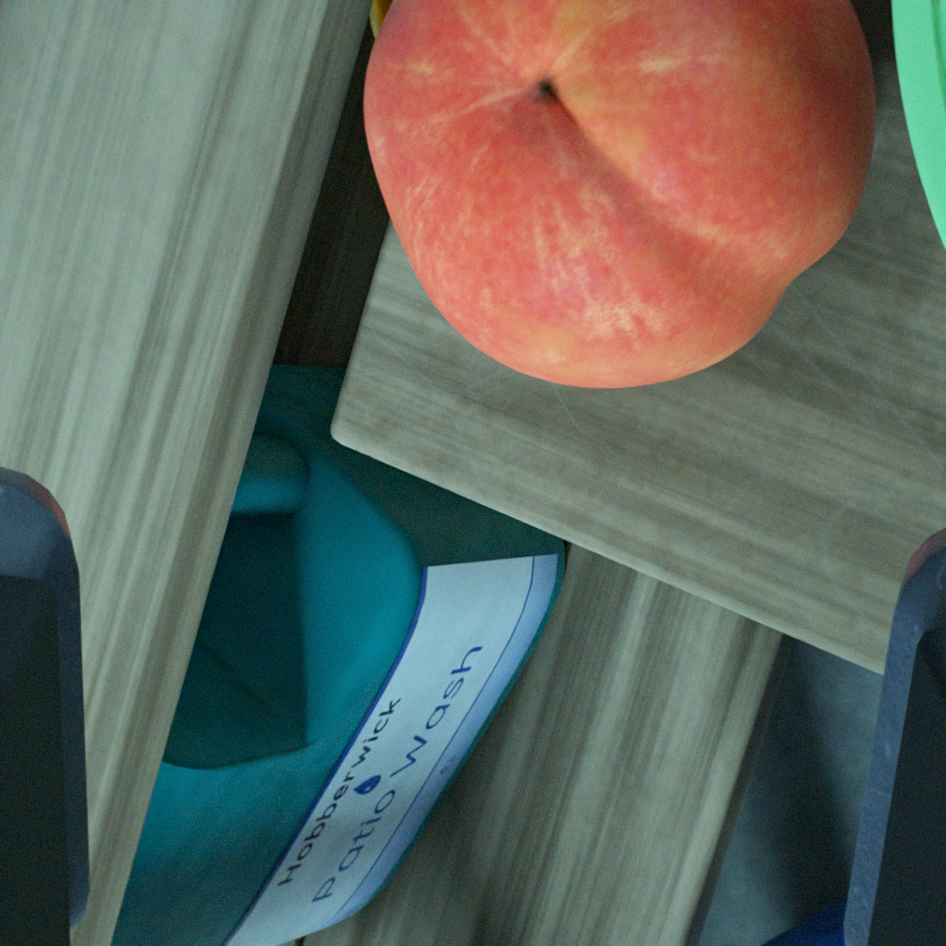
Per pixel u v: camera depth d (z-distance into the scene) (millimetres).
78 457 494
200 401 481
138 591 488
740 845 1321
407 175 393
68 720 104
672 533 449
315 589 791
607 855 900
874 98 402
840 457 435
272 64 473
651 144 373
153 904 753
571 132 379
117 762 492
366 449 477
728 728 879
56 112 496
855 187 397
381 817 875
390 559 788
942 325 427
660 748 890
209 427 482
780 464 440
